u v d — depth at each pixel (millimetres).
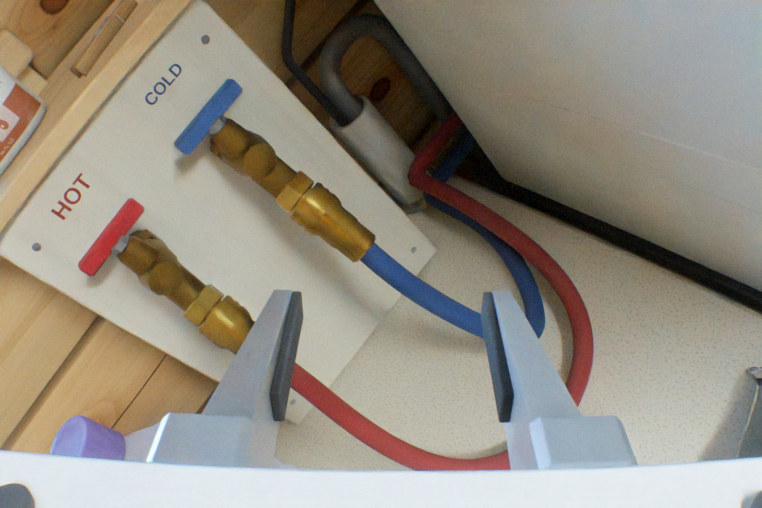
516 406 109
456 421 567
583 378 506
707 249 486
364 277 638
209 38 460
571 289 542
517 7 389
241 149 445
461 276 649
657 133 400
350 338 658
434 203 680
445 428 569
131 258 428
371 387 639
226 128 435
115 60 416
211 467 75
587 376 508
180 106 468
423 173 664
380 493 72
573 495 71
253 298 571
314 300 612
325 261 603
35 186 417
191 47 455
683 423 455
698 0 275
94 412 660
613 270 556
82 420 420
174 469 75
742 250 445
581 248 587
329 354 650
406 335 649
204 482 73
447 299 485
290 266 582
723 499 70
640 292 531
